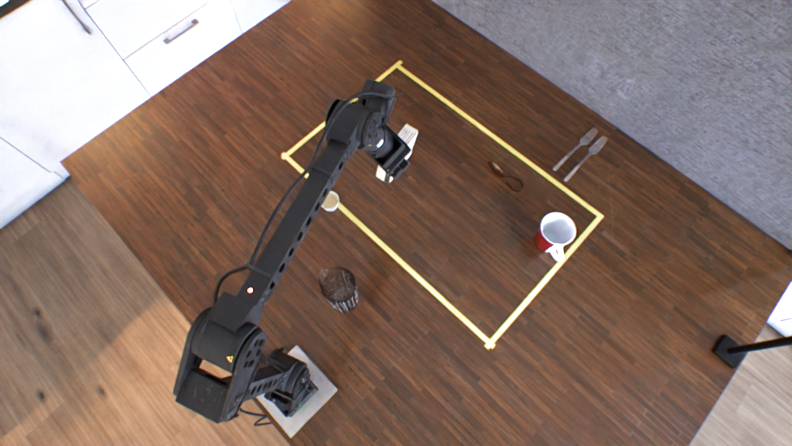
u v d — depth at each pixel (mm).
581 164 1303
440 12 1572
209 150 1356
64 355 1925
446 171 1319
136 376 1889
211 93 1442
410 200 1283
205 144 1365
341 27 1549
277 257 627
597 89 1332
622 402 1065
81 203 2217
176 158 1347
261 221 1262
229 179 1316
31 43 1684
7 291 2040
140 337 1954
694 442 1766
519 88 1437
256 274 615
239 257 1220
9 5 1531
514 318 1148
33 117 1874
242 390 599
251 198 1291
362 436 1043
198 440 1790
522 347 1119
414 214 1266
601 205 1271
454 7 1537
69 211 2200
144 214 1274
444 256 1216
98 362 1913
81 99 1987
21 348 1937
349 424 1053
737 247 1217
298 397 963
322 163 694
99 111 2094
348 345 1126
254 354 590
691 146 1227
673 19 1030
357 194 1292
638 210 1264
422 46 1511
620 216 1257
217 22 2267
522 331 1135
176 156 1349
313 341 1130
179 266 1212
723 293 1167
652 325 1137
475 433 1043
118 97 2122
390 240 1236
